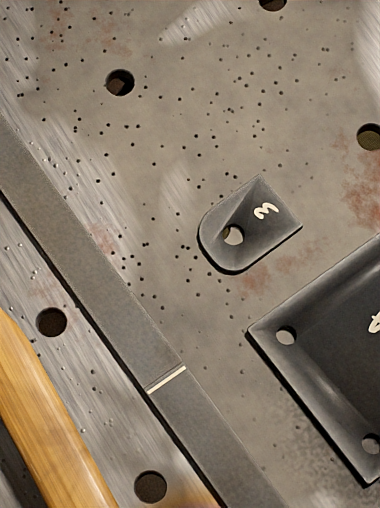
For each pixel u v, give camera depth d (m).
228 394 0.673
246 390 0.674
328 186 0.709
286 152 0.716
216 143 0.718
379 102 0.725
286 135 0.719
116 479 0.660
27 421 0.633
